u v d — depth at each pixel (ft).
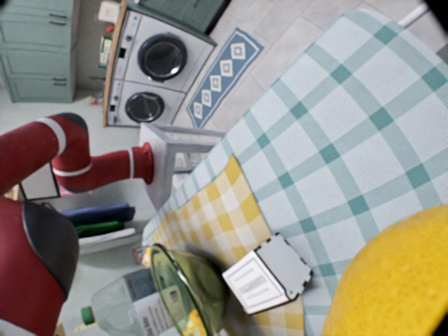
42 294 0.232
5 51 2.138
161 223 1.323
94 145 5.172
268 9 2.962
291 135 0.418
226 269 0.683
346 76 0.279
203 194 0.775
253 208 0.542
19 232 0.283
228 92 4.436
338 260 0.322
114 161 1.833
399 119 0.207
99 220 3.558
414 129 0.186
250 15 3.414
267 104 0.467
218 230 0.707
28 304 0.183
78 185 1.404
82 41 4.126
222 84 4.609
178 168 3.466
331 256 0.338
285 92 0.414
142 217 5.029
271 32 3.068
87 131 1.332
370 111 0.253
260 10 3.141
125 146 5.980
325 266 0.349
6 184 0.478
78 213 2.684
